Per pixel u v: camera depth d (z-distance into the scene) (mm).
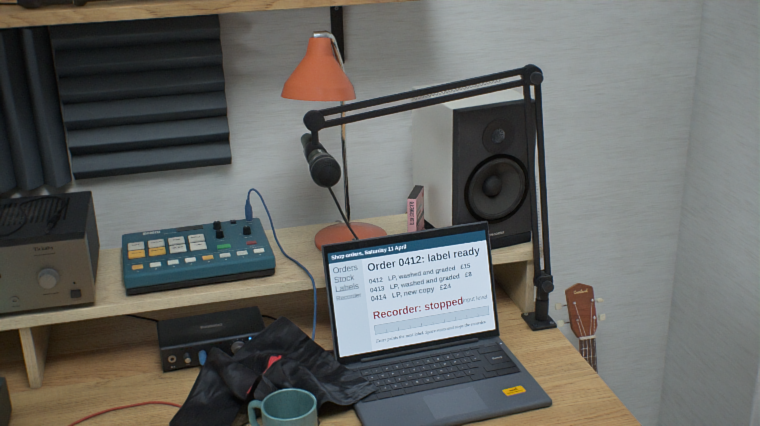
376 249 1613
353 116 1517
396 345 1632
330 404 1526
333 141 1885
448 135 1649
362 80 1853
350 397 1511
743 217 1925
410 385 1544
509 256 1718
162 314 1825
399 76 1870
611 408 1499
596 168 2063
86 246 1512
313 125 1502
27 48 1649
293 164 1882
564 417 1479
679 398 2264
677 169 2117
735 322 1996
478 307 1671
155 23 1690
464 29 1868
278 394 1392
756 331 1926
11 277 1496
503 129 1645
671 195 2139
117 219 1832
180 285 1598
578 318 2032
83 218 1581
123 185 1810
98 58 1682
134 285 1573
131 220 1840
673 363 2274
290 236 1805
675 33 1989
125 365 1652
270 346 1626
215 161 1808
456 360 1613
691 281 2150
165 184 1831
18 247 1480
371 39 1827
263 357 1564
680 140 2091
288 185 1896
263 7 1554
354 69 1841
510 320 1773
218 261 1609
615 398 1525
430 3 1831
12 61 1647
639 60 1991
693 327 2165
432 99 1540
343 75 1587
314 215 1934
